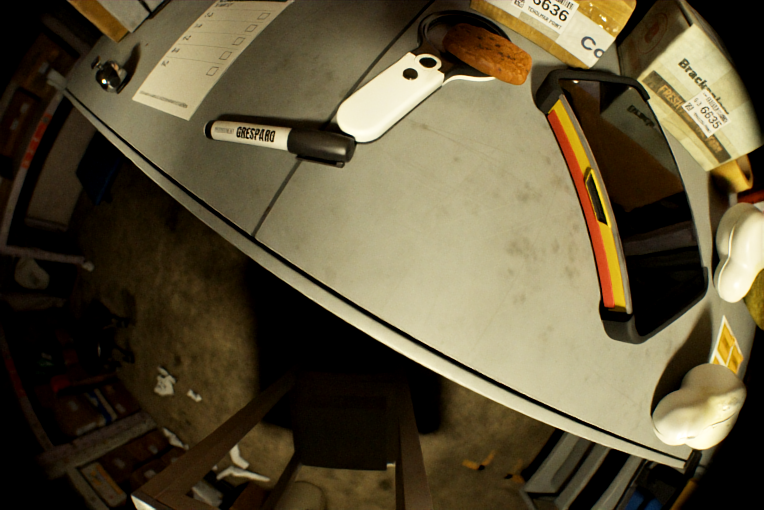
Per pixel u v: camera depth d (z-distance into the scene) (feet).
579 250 0.533
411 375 3.267
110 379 3.362
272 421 3.274
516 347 0.515
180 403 3.383
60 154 3.307
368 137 0.577
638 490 1.071
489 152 0.584
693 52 0.255
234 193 0.614
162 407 3.385
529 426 2.987
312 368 3.365
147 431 3.318
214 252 3.709
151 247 3.827
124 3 0.670
